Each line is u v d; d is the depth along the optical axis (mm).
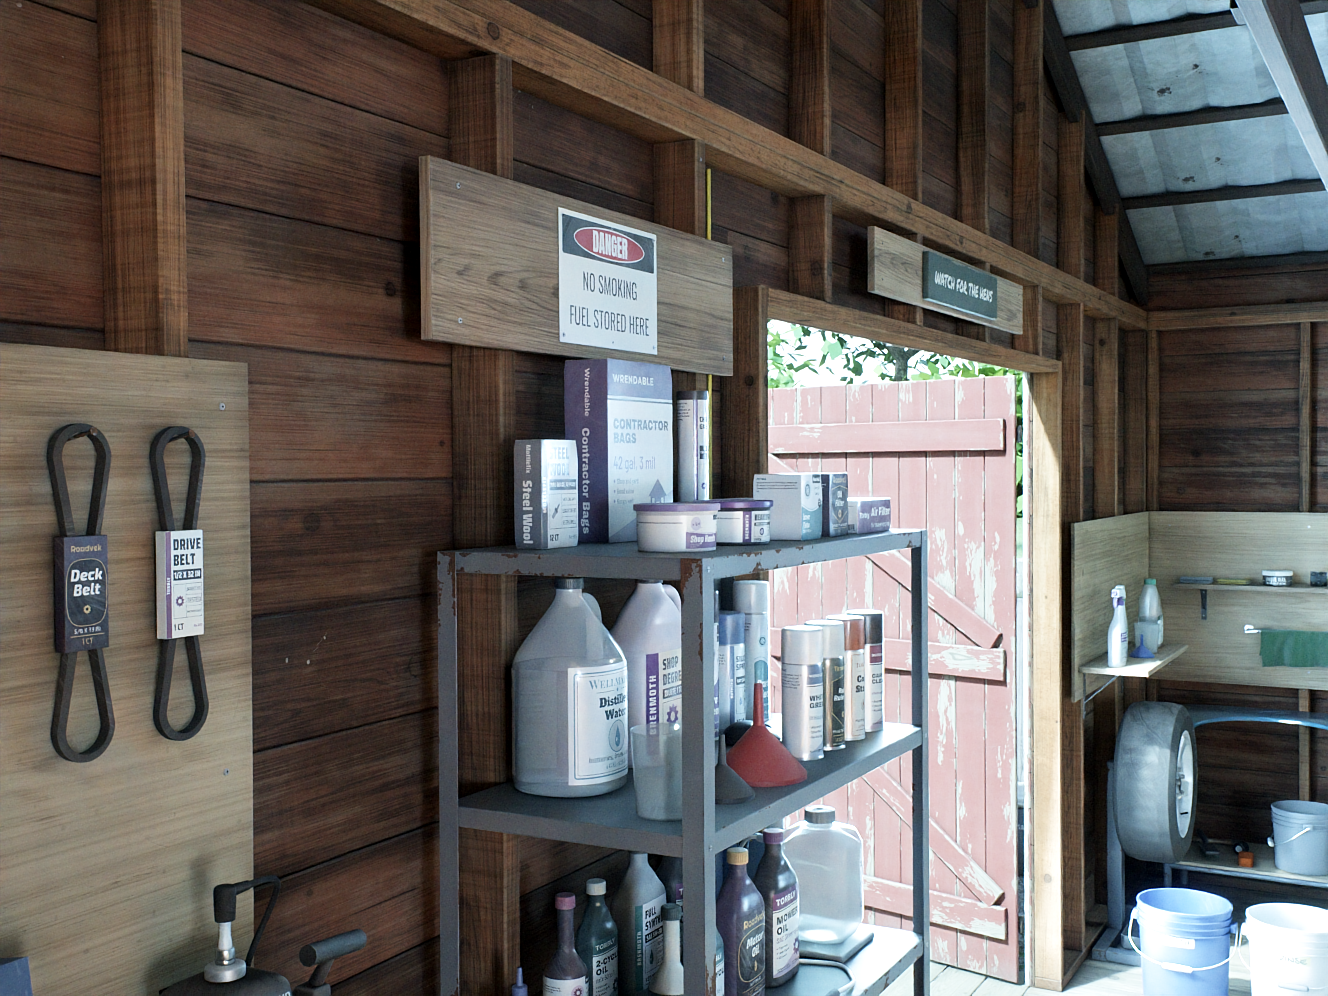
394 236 1978
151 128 1513
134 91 1523
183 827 1527
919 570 2481
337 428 1880
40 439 1370
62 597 1364
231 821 1586
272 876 1452
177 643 1517
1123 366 6362
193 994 1364
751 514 2004
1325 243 5997
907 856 5351
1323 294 6095
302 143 1820
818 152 3114
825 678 2272
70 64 1519
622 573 1786
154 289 1517
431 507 2054
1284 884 6156
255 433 1752
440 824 1929
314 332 1841
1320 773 6147
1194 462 6355
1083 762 5315
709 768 1749
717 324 2609
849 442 5459
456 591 2096
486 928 2084
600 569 1801
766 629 2534
